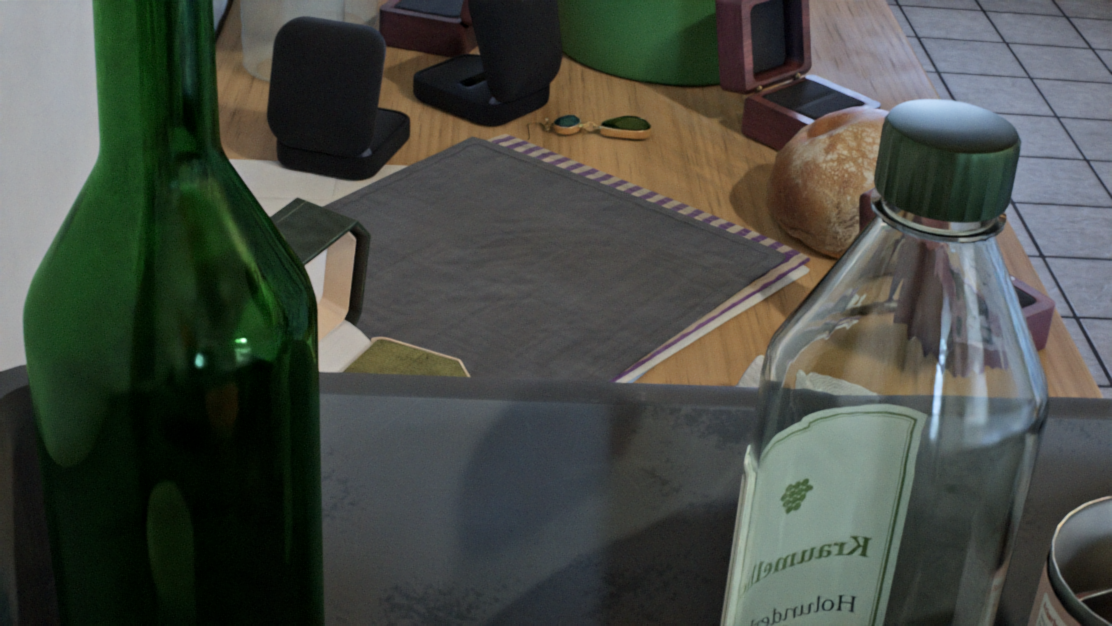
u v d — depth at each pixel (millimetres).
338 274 716
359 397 519
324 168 912
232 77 1031
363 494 535
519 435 526
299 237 670
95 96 766
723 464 532
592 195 902
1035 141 3262
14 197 635
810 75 1014
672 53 1038
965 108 412
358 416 522
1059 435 530
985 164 391
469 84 1008
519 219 876
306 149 907
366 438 526
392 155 934
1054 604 468
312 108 885
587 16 1051
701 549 547
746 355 781
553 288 816
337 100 881
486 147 948
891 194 404
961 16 3861
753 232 879
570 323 788
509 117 984
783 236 886
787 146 886
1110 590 475
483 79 1017
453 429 525
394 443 527
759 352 784
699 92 1047
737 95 1046
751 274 838
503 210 884
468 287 812
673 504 539
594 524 542
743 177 945
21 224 647
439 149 955
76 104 730
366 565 547
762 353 783
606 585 553
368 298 798
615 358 764
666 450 530
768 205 886
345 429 524
